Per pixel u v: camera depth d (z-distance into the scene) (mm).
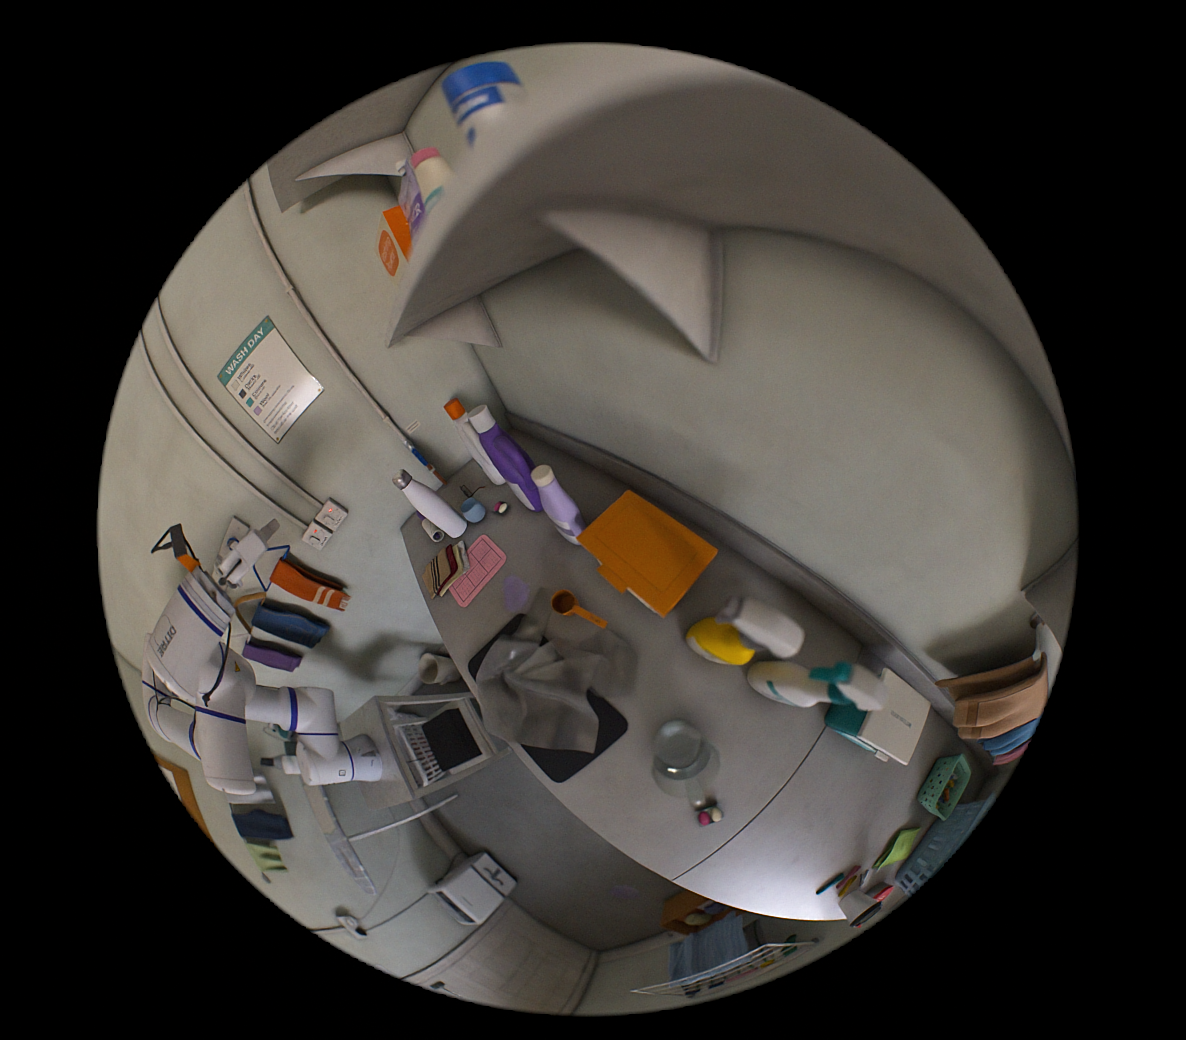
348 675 764
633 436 450
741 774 220
